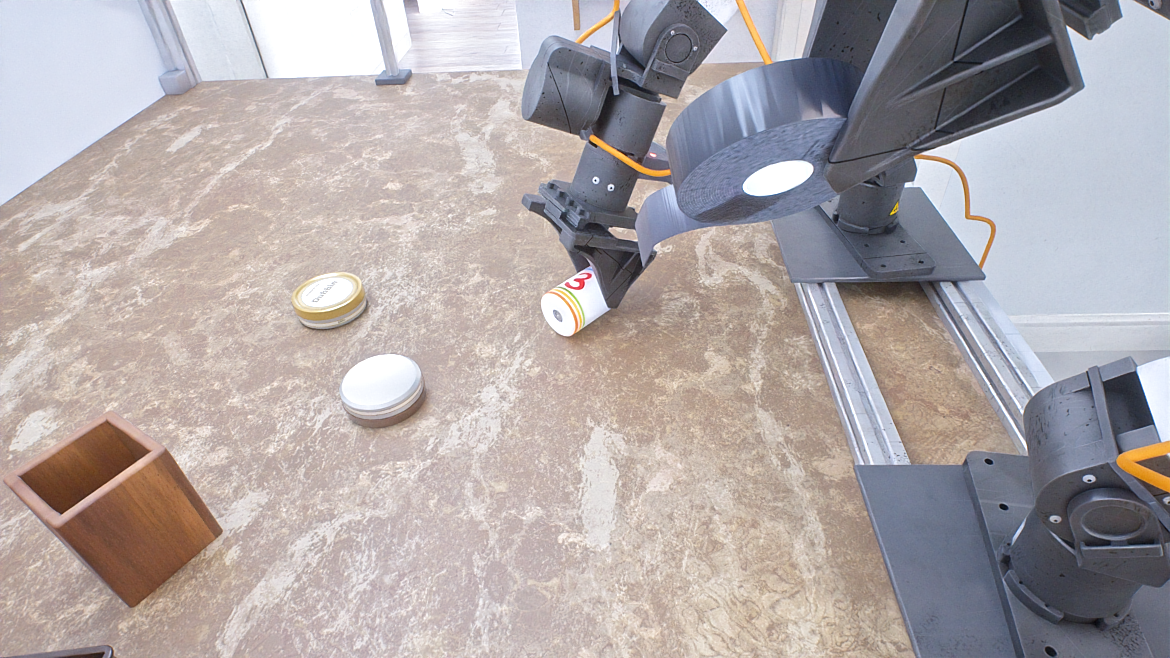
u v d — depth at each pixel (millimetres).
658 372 634
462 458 562
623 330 685
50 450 454
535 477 543
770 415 584
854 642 428
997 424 564
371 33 3743
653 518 508
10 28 995
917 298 704
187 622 458
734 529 497
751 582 463
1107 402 337
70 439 461
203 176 1023
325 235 864
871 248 699
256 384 646
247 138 1134
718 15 529
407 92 1275
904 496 469
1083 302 1744
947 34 207
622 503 520
